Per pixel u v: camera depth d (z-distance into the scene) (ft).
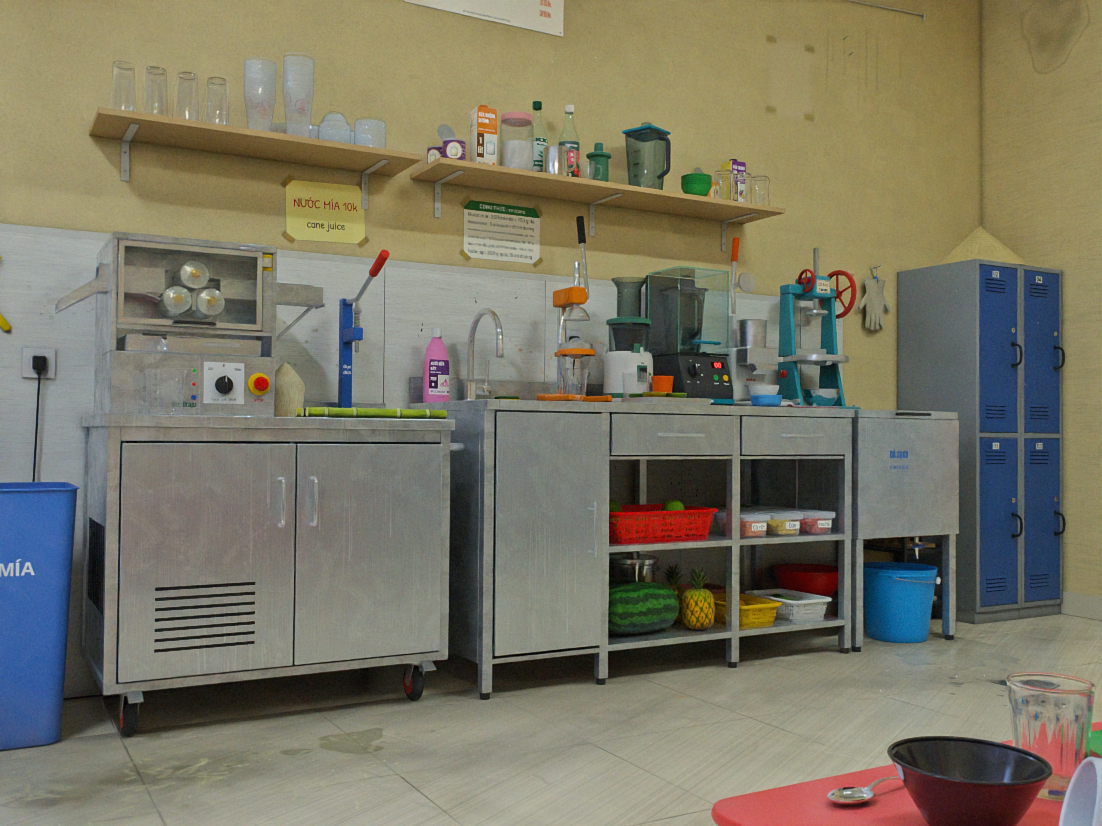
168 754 8.078
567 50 12.644
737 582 11.300
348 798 7.138
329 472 9.096
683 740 8.569
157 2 10.346
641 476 12.845
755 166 14.053
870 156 15.106
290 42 10.990
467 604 10.108
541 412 10.438
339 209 11.215
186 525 8.507
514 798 7.164
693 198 12.506
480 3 12.067
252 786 7.362
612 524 10.730
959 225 16.009
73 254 9.903
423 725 8.950
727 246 13.798
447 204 11.840
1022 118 15.652
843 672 11.108
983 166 16.237
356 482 9.213
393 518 9.376
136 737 8.529
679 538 11.082
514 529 9.944
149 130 9.832
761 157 14.107
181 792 7.218
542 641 10.073
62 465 9.829
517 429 9.976
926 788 2.491
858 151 14.991
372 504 9.282
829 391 13.464
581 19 12.748
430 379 11.289
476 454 9.994
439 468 9.601
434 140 11.774
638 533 10.814
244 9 10.761
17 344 9.660
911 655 12.024
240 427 8.757
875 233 15.131
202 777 7.536
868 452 12.221
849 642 12.089
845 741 8.578
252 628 8.752
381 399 11.379
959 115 16.047
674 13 13.435
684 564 13.328
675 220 13.392
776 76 14.259
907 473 12.531
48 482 9.312
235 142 10.213
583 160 12.731
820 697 10.025
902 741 2.729
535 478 10.063
